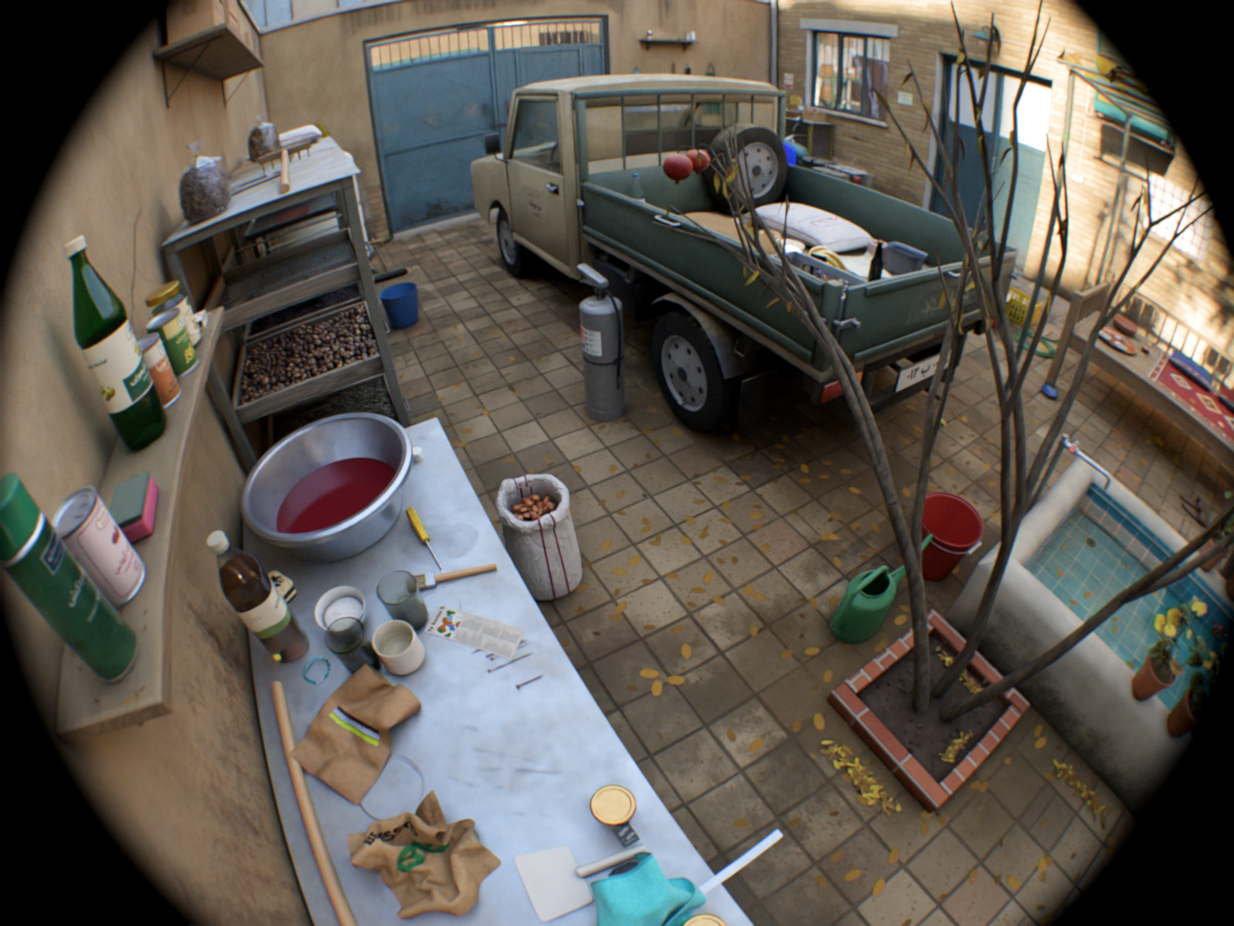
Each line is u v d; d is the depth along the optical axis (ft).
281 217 7.202
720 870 4.160
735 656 6.070
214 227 3.344
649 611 6.620
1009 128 14.164
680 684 5.830
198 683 2.154
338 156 5.075
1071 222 13.165
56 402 1.504
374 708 2.728
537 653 3.163
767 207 9.929
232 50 4.156
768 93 9.915
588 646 6.261
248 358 5.233
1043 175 13.366
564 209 10.200
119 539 1.306
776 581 6.867
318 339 5.473
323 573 3.615
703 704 5.621
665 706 5.628
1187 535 6.461
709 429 8.705
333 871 1.983
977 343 11.716
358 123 15.751
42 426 1.358
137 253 2.711
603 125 9.203
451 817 2.354
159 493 1.748
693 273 7.513
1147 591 2.928
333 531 3.320
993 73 13.495
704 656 6.095
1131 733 3.544
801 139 22.661
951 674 4.967
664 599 6.749
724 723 5.426
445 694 2.935
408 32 14.654
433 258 16.691
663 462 8.710
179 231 3.408
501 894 2.038
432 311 13.433
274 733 2.619
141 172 2.776
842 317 5.640
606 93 8.518
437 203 19.250
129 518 1.478
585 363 9.076
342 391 6.394
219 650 2.615
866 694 5.420
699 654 6.118
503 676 3.040
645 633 6.379
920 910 3.452
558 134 9.305
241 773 2.117
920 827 4.177
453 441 9.299
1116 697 3.769
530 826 2.340
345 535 3.504
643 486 8.319
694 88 9.175
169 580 1.450
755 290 6.515
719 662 6.025
